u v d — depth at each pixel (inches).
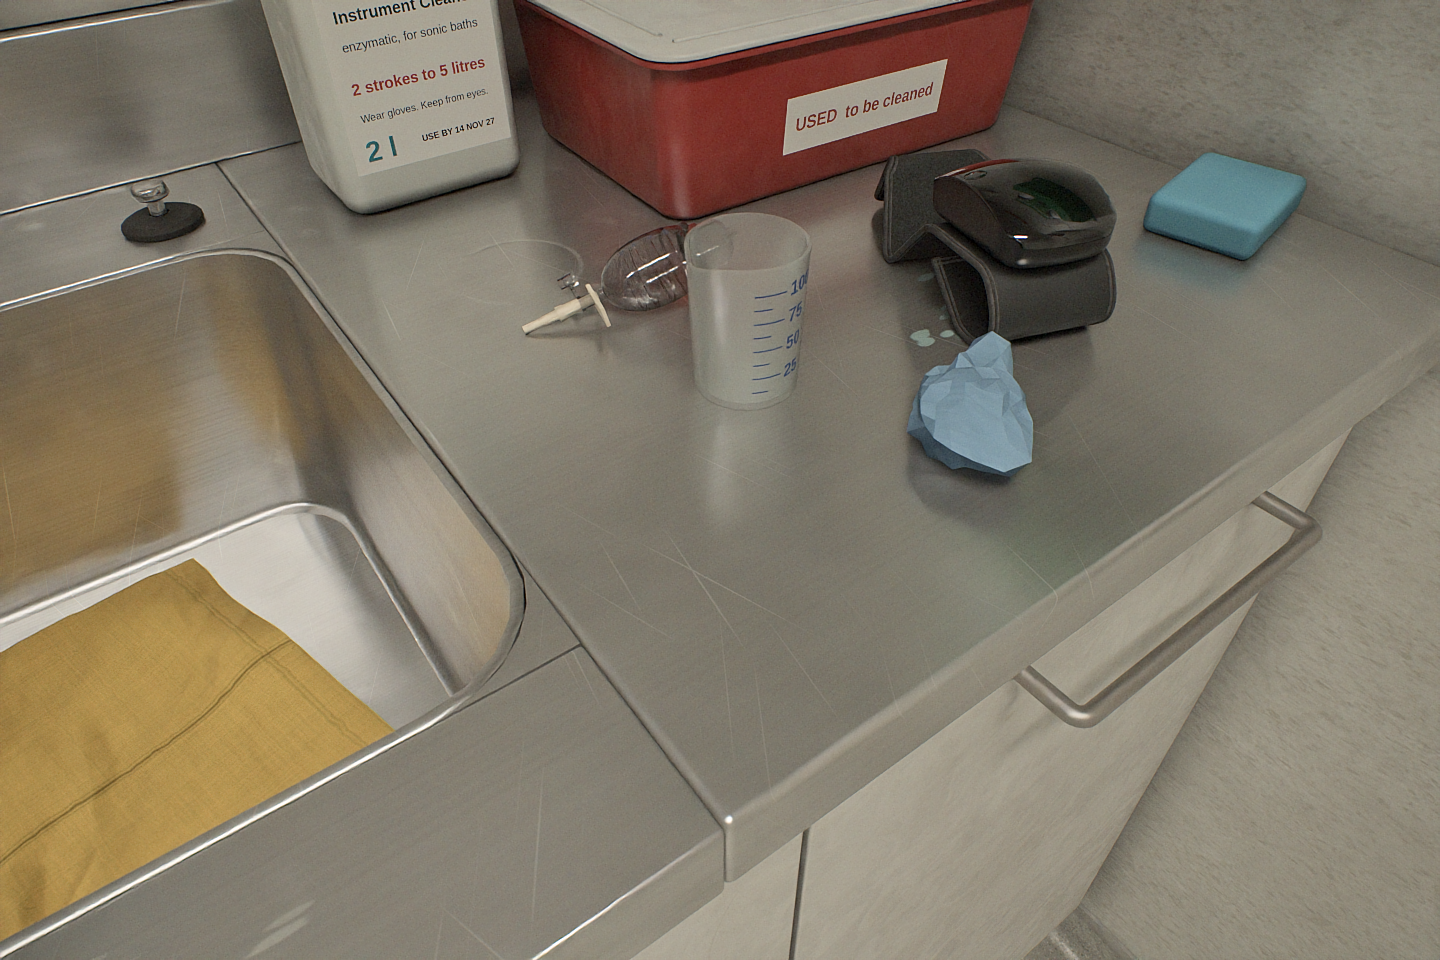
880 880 19.13
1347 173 21.09
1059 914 38.24
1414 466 22.40
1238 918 33.49
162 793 18.96
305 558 24.11
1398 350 17.71
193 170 24.77
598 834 10.52
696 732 11.52
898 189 20.20
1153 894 36.93
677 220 22.14
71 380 20.94
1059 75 26.13
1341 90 20.53
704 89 19.81
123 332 21.10
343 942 9.64
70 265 20.85
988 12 23.19
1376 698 25.63
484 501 14.76
